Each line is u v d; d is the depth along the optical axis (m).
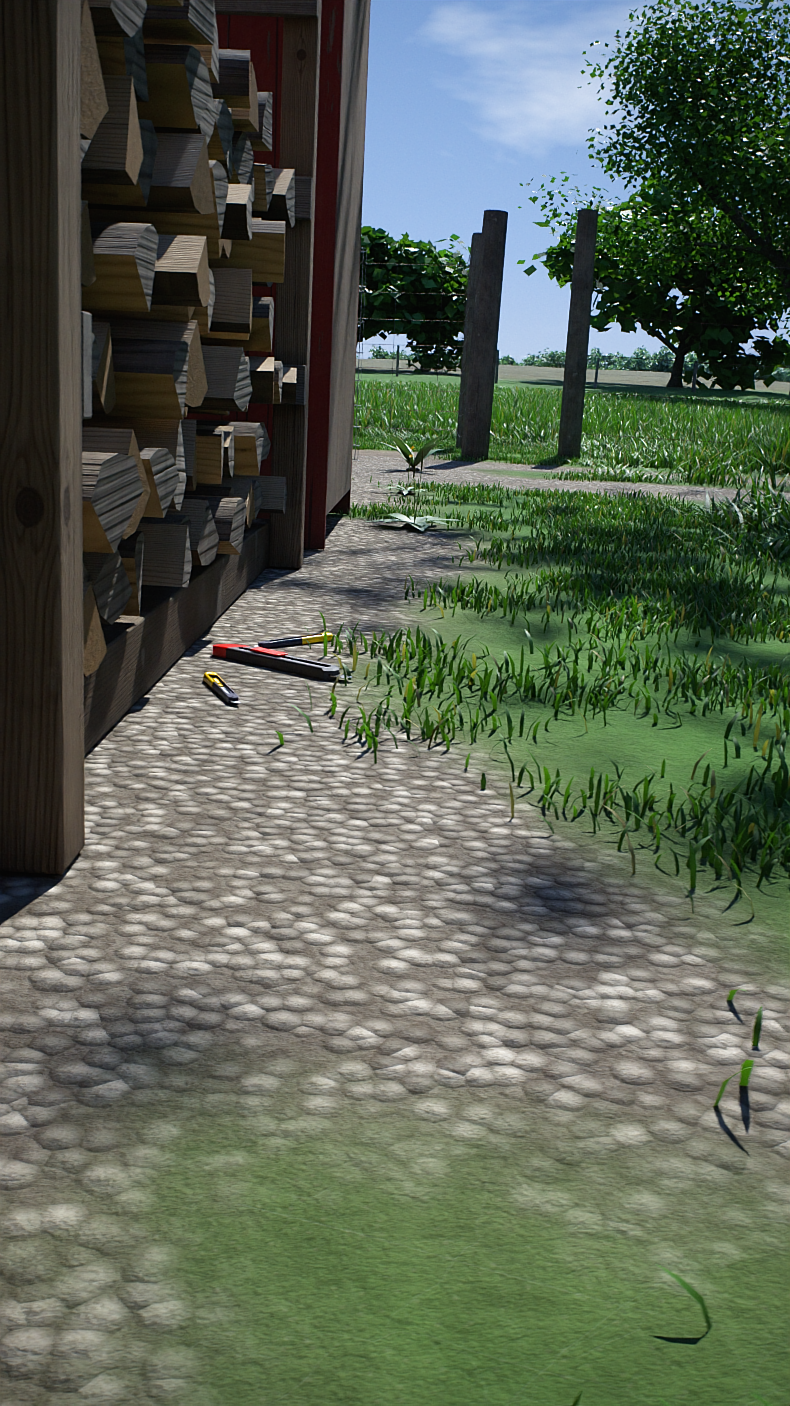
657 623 2.049
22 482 0.818
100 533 0.978
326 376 2.681
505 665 1.627
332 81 2.549
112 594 1.217
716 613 2.095
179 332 1.385
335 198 2.600
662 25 30.083
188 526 1.577
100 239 1.143
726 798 1.113
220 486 2.092
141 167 1.233
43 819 0.870
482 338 7.099
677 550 3.045
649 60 29.070
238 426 1.858
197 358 1.410
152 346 1.261
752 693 1.568
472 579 2.315
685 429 10.696
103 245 1.138
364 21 3.127
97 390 1.133
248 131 1.816
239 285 1.707
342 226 2.788
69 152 0.799
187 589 1.622
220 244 1.690
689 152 29.077
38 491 0.819
